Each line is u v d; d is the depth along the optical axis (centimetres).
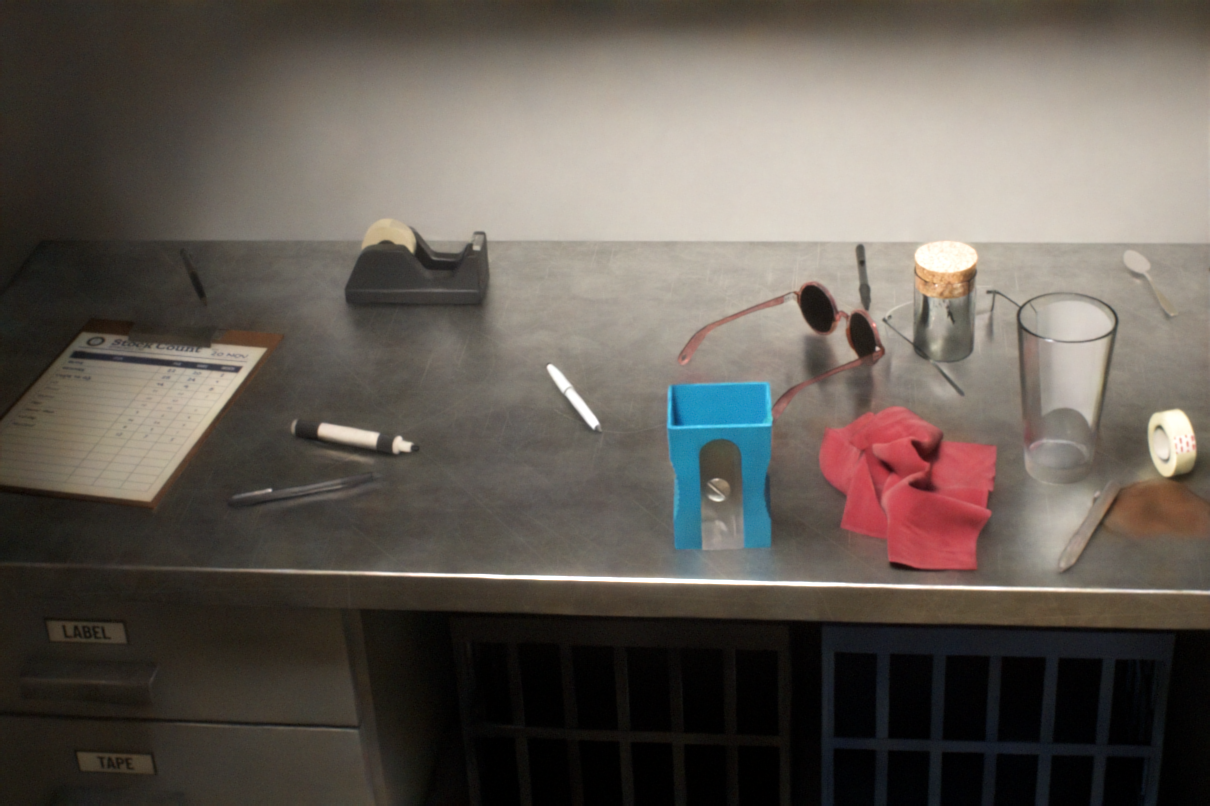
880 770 199.7
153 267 229.1
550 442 193.3
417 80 221.6
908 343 205.1
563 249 226.9
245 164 229.1
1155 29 209.0
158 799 194.9
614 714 222.7
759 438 171.3
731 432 171.1
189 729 191.6
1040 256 219.2
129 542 183.1
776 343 206.6
